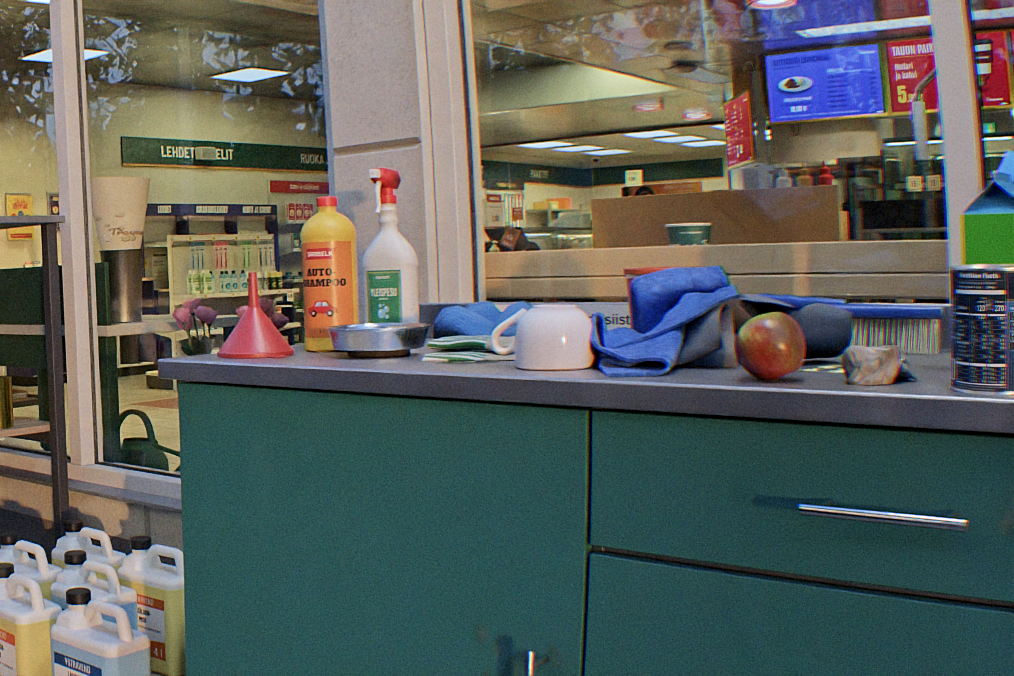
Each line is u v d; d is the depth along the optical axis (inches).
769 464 39.27
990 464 31.86
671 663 42.98
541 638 48.32
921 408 33.47
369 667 56.81
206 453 66.05
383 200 72.49
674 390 41.82
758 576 40.06
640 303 56.10
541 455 47.99
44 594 96.43
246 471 63.43
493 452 50.07
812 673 37.76
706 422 41.46
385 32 78.72
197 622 67.63
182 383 67.35
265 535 62.52
